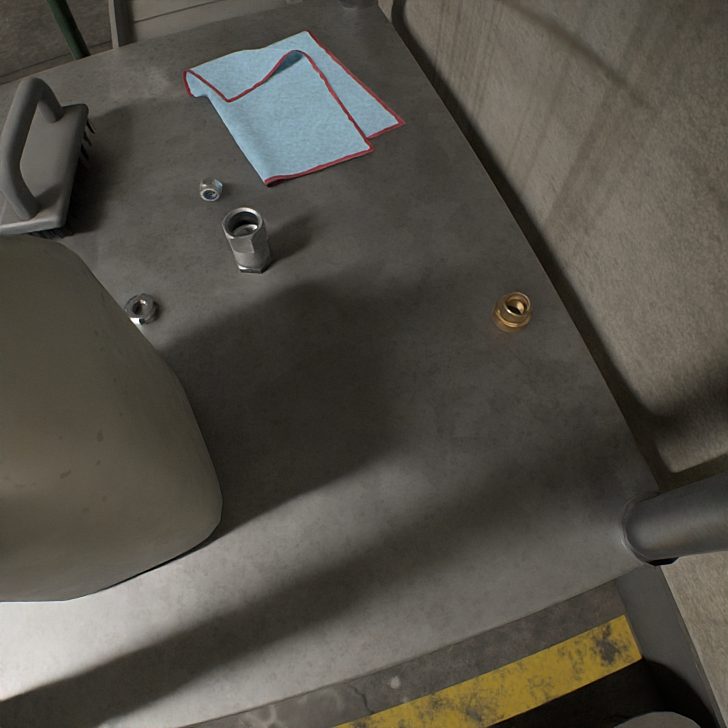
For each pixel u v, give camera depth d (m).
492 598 0.326
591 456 0.361
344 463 0.366
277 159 0.478
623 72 0.323
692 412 0.360
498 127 0.514
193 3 0.990
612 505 0.346
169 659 0.316
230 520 0.352
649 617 0.475
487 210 0.453
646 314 0.383
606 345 0.449
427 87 0.522
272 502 0.356
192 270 0.437
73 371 0.193
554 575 0.329
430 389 0.386
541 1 0.376
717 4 0.235
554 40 0.380
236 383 0.394
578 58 0.362
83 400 0.191
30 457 0.172
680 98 0.285
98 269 0.442
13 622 0.326
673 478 0.401
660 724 0.373
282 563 0.340
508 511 0.348
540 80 0.418
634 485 0.351
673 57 0.278
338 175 0.474
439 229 0.445
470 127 0.574
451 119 0.501
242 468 0.367
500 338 0.401
